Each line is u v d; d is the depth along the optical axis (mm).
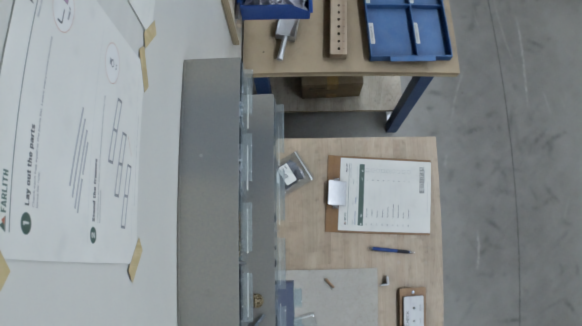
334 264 1449
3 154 253
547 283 2249
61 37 329
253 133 896
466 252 2301
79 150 366
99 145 409
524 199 2351
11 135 263
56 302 313
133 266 487
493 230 2321
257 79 1741
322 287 1432
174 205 685
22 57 273
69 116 348
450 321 2228
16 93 268
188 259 682
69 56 345
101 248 404
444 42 1576
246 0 1287
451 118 2454
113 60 442
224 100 733
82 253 363
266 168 882
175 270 673
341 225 1471
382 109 2262
